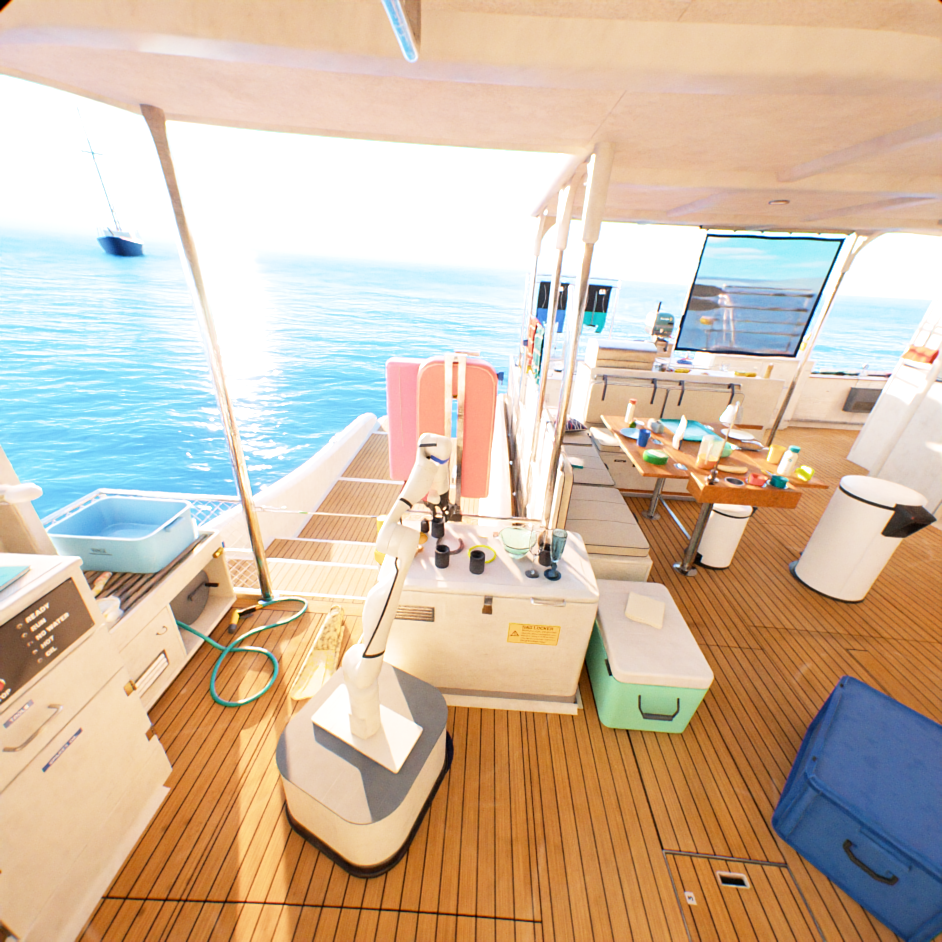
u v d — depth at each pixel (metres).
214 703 1.746
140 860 1.312
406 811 1.265
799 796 1.377
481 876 1.309
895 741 1.458
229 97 1.187
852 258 3.155
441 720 1.420
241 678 1.852
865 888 1.307
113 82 1.170
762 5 0.656
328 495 4.778
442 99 1.064
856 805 1.272
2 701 0.958
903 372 4.160
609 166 1.341
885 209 2.283
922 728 1.509
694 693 1.602
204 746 1.598
